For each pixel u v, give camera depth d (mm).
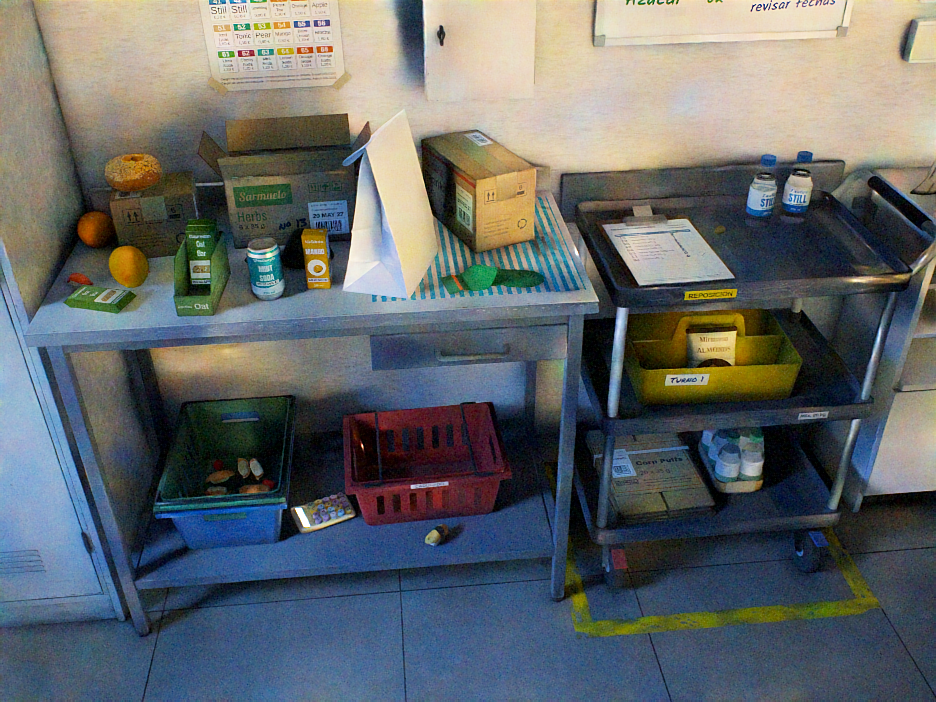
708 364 2130
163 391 2486
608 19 2043
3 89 1724
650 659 2145
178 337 1729
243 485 2352
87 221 1939
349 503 2311
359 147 1969
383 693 2075
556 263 1908
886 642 2179
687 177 2263
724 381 2081
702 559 2409
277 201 1934
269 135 2020
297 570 2146
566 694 2068
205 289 1824
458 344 1840
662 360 2183
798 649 2164
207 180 2169
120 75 2016
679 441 2488
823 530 2492
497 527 2251
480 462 2448
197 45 1997
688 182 2270
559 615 2258
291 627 2236
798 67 2158
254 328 1735
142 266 1809
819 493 2361
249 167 1863
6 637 2220
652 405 2115
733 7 2055
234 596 2321
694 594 2309
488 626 2232
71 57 1985
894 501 2587
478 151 1986
